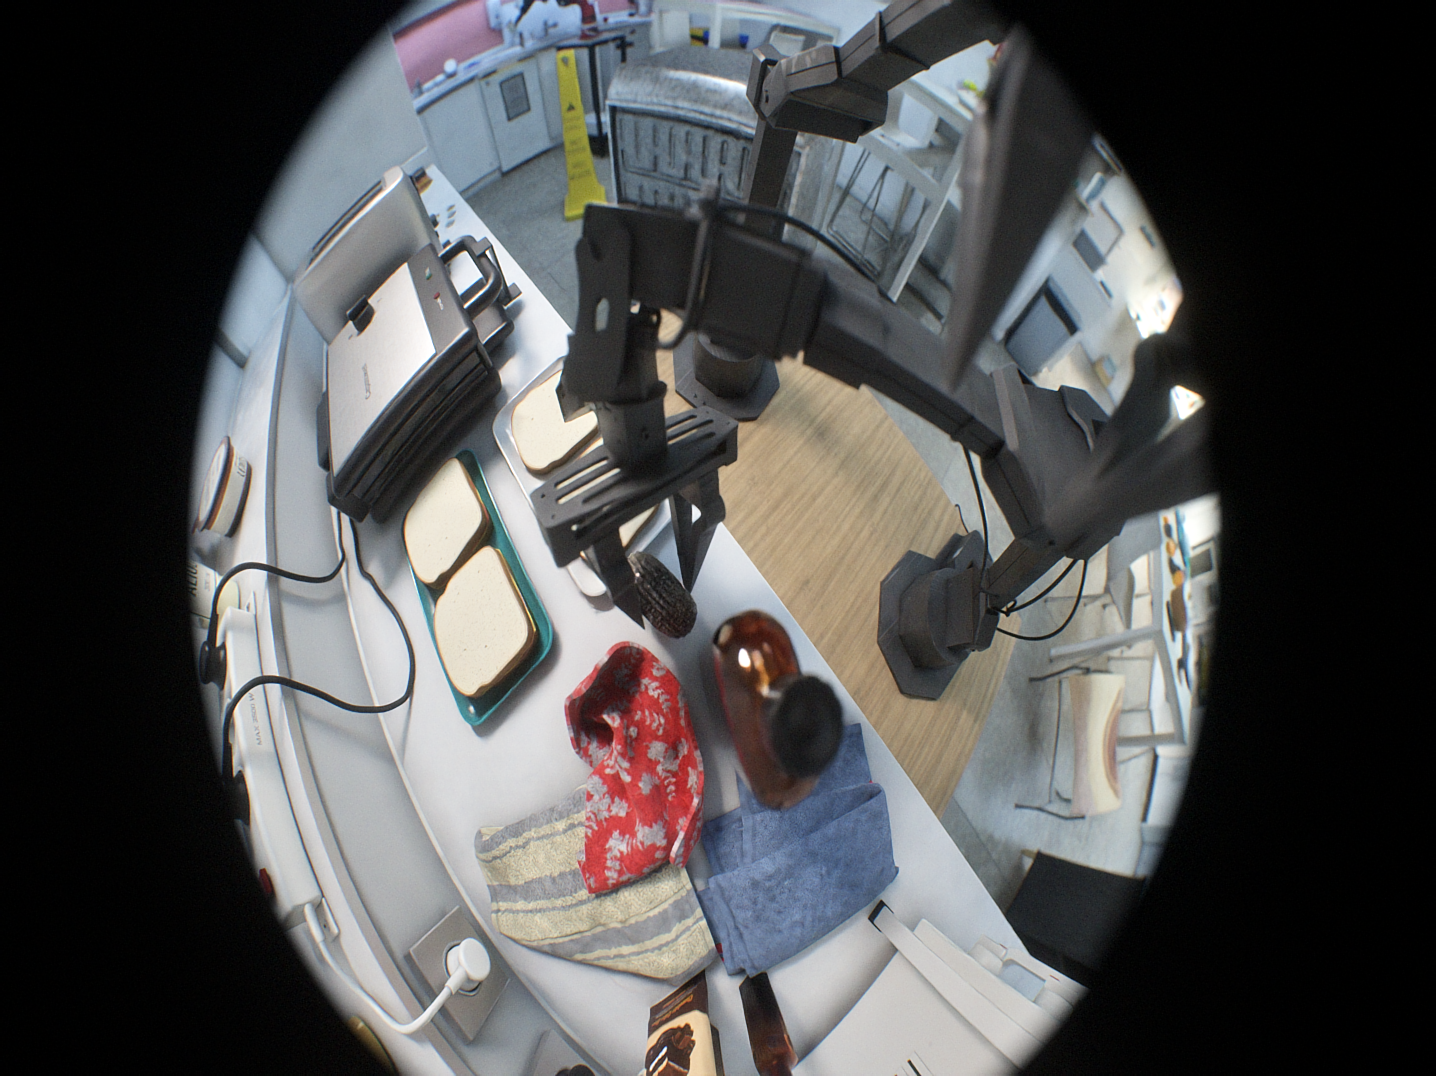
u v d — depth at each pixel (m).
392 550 0.314
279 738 0.123
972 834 1.017
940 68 1.009
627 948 0.209
